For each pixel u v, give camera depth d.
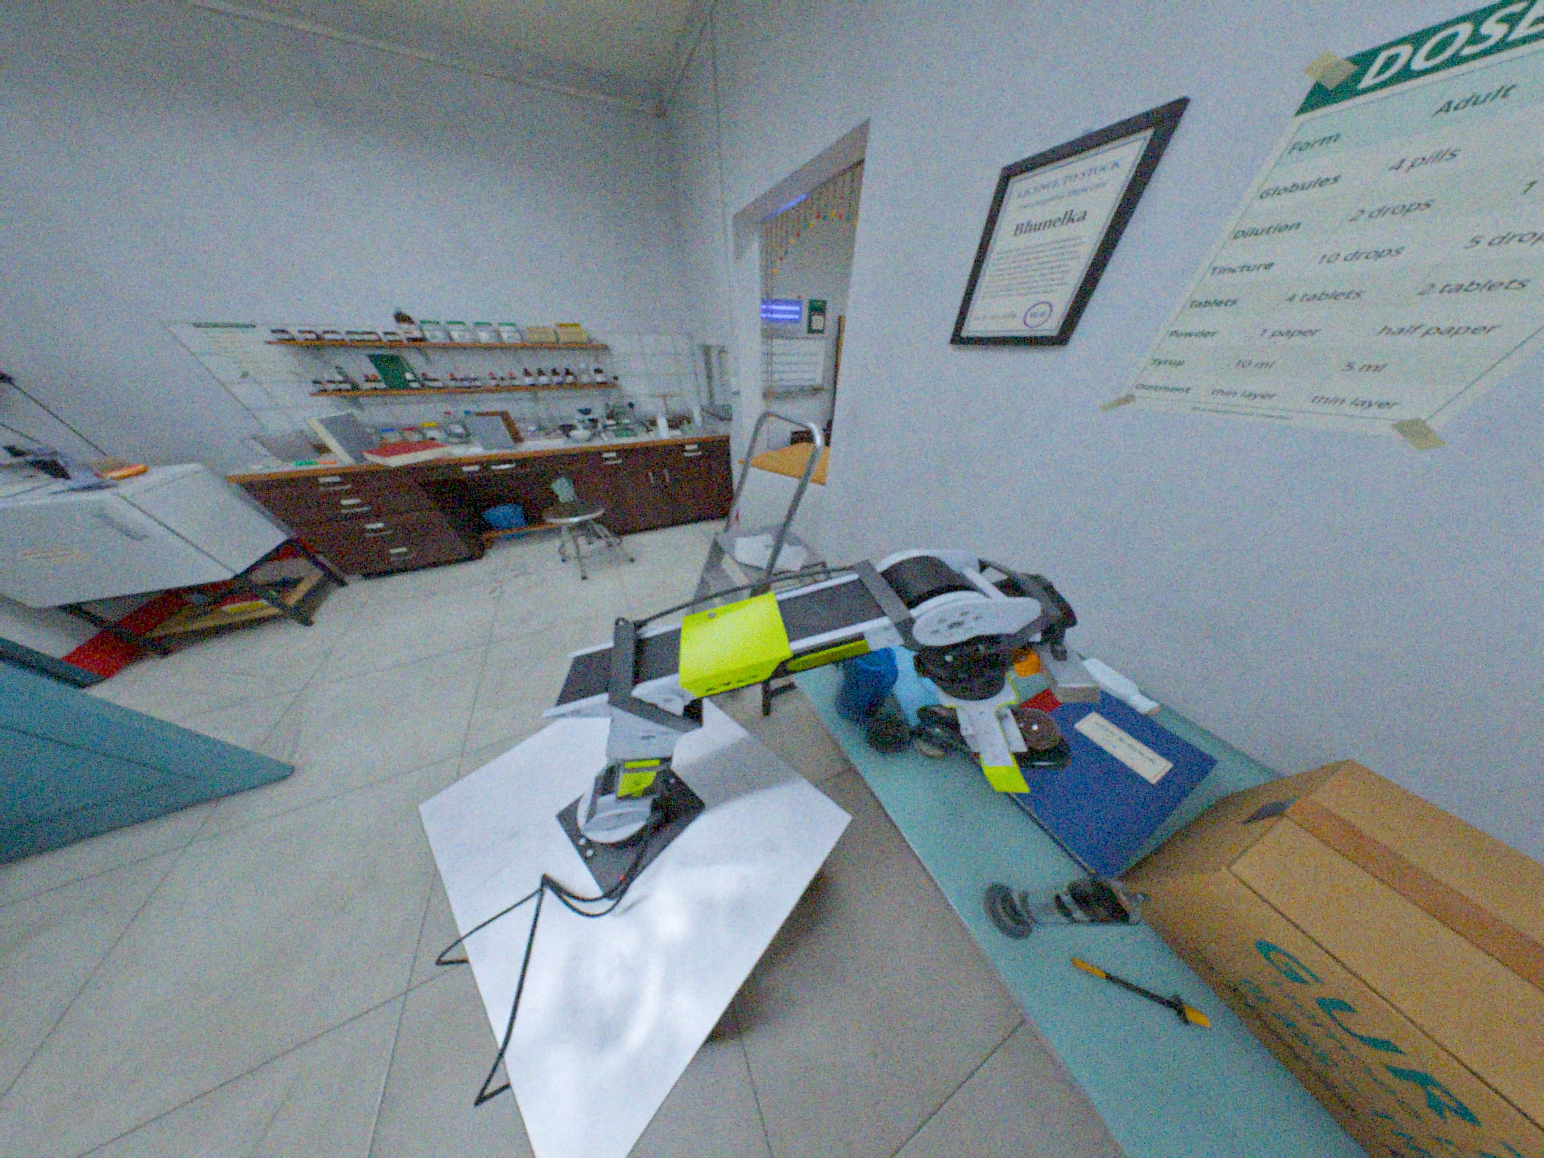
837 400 1.250
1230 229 0.451
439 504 1.960
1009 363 0.726
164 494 1.342
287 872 0.935
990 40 0.596
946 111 0.684
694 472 2.415
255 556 1.584
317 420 1.530
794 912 0.881
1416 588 0.418
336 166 1.474
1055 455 0.705
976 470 0.866
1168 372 0.537
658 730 0.267
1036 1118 0.650
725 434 2.314
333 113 1.401
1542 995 0.266
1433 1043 0.252
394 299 1.760
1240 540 0.527
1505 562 0.370
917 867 0.960
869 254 0.941
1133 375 0.571
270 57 1.288
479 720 1.314
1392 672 0.449
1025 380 0.710
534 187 1.718
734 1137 0.631
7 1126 0.631
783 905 0.423
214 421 1.772
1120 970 0.385
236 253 1.506
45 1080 0.670
